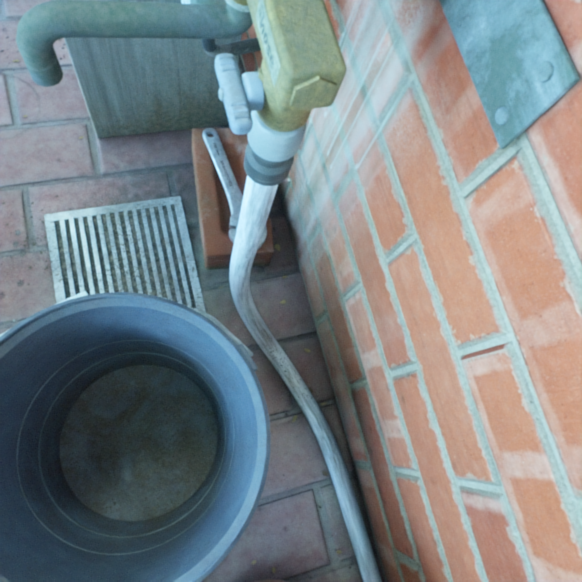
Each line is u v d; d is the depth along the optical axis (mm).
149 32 311
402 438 506
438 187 356
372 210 470
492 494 370
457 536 432
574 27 226
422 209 383
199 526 509
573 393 270
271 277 760
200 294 724
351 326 597
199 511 555
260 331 653
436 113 341
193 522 535
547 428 300
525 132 268
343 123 495
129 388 668
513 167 280
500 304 320
